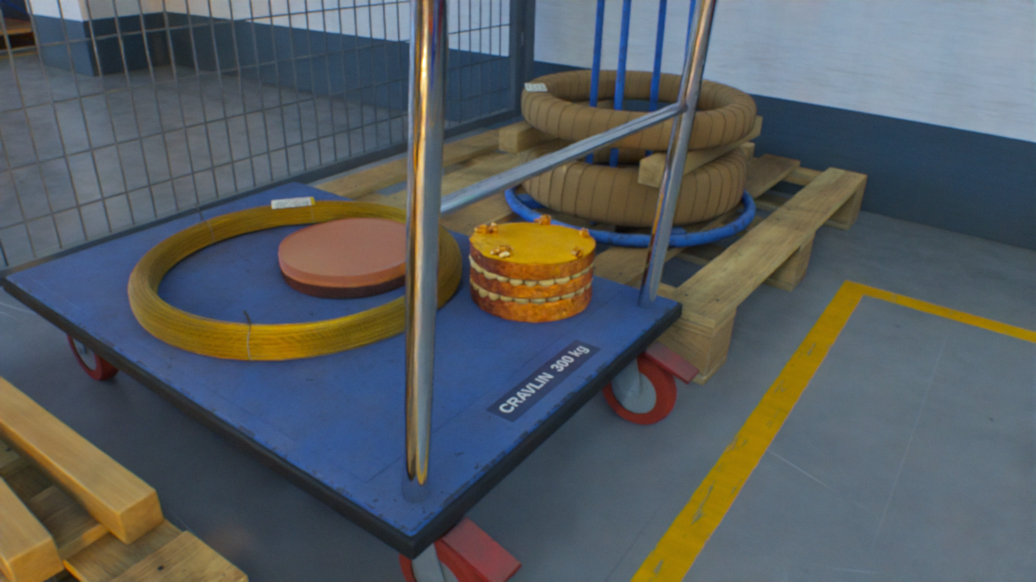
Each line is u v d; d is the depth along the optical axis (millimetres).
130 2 3496
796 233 1509
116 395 1166
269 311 1039
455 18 2592
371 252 1134
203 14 3447
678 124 936
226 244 1244
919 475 1038
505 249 1003
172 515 936
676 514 963
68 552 724
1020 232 1801
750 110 1445
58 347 1289
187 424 1106
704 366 1217
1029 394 1225
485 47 2563
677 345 1235
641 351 1011
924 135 1854
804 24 1927
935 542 921
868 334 1401
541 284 1003
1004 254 1770
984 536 930
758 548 912
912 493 1004
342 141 2500
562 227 1126
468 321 1027
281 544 900
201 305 1049
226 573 697
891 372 1281
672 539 924
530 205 1586
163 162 2262
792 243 1461
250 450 793
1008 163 1763
